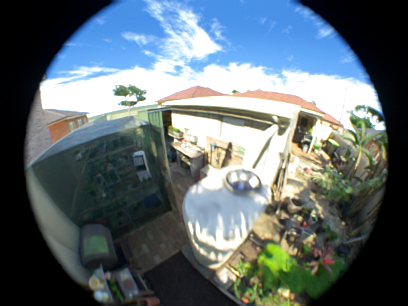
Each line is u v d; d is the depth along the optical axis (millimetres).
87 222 1156
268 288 870
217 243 647
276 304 599
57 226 567
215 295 951
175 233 1987
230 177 1159
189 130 3800
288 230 1806
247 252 1523
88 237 809
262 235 1889
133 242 1648
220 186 1030
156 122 5312
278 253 1267
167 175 1836
